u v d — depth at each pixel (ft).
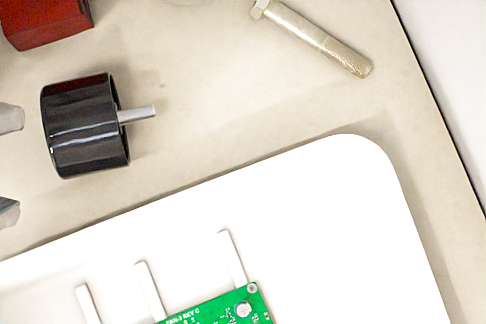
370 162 2.029
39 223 2.132
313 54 2.154
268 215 2.158
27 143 2.119
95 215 2.140
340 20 2.153
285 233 2.163
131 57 2.125
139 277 2.129
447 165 2.190
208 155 2.151
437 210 2.195
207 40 2.135
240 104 2.149
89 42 2.116
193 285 2.156
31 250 1.989
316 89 2.159
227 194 2.015
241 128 2.152
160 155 2.143
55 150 1.944
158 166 2.144
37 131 2.119
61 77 2.116
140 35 2.123
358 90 2.166
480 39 1.729
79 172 2.001
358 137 2.024
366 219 2.164
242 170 2.011
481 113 1.922
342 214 2.170
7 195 2.123
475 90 1.893
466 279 2.209
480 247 2.207
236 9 2.135
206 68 2.138
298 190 2.156
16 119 1.626
